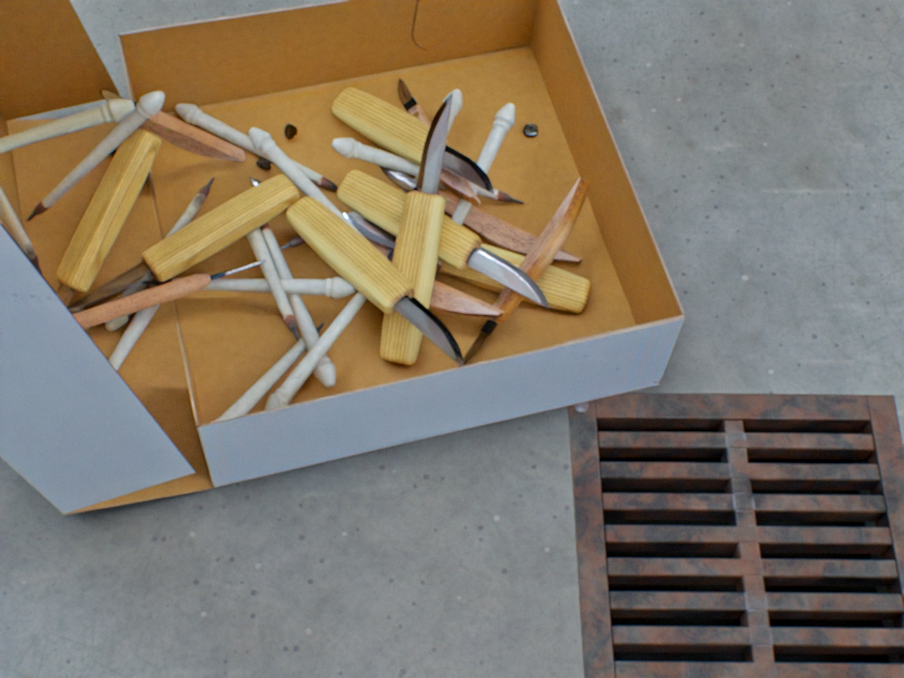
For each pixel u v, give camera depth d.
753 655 0.984
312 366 1.042
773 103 1.227
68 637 0.972
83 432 0.894
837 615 1.011
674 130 1.209
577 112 1.146
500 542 1.017
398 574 1.003
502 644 0.980
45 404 0.849
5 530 1.009
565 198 1.168
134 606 0.985
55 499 0.967
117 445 0.923
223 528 1.015
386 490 1.034
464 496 1.034
